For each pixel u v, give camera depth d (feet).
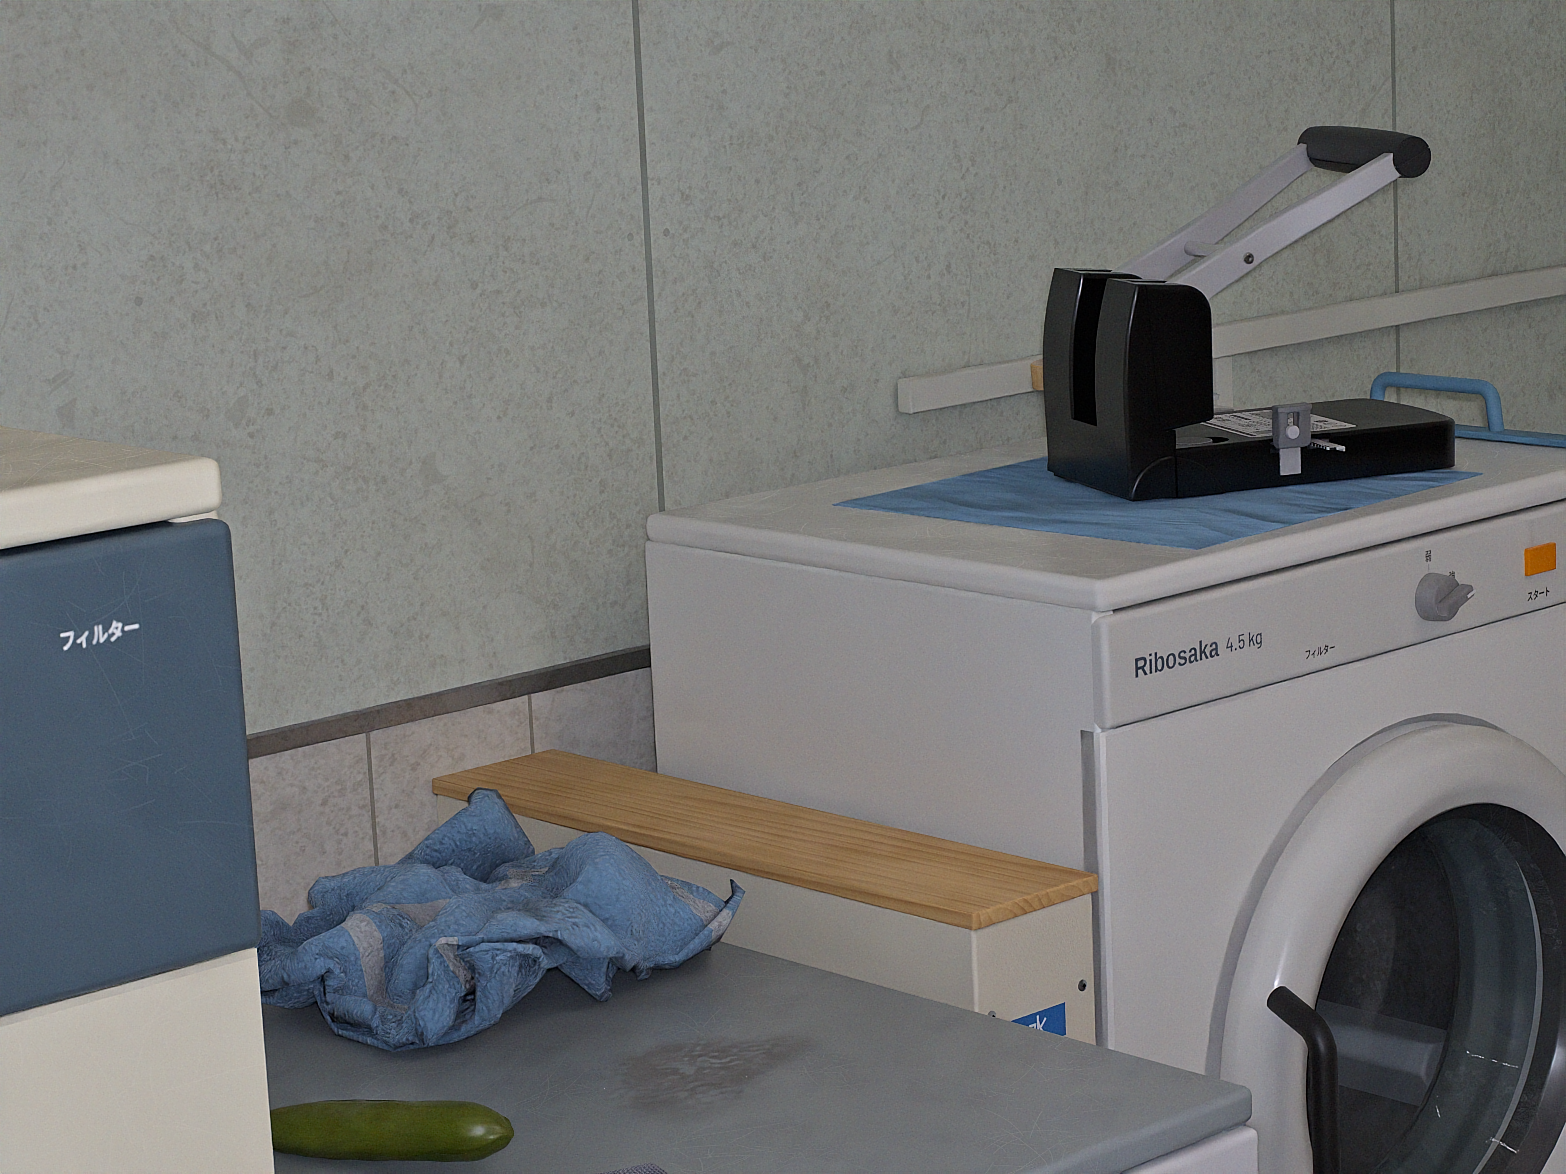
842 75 9.383
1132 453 8.425
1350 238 10.863
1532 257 11.493
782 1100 6.806
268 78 8.186
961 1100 6.759
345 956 7.270
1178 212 10.325
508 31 8.632
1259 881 8.077
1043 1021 7.567
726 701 8.528
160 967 4.588
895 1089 6.838
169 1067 4.635
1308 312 10.658
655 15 8.935
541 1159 6.547
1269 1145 7.951
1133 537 8.030
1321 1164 7.833
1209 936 7.937
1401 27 10.917
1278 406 8.504
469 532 8.723
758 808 8.290
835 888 7.677
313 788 8.494
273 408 8.297
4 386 7.815
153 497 4.516
